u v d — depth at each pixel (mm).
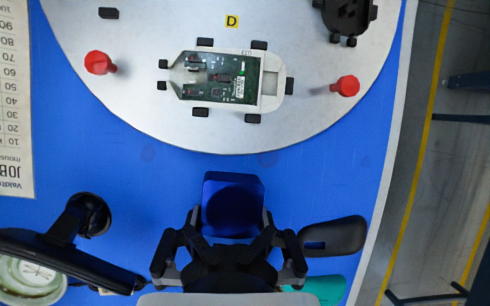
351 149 296
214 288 140
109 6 196
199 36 214
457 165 1404
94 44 201
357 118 288
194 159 271
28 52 219
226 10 212
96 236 270
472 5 1173
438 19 1164
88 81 208
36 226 261
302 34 226
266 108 227
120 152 258
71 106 238
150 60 213
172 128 230
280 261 318
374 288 1533
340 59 237
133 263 290
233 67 214
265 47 216
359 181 308
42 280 268
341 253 304
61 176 253
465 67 1253
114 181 264
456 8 1167
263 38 222
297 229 310
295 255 200
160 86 211
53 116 238
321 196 304
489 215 1554
